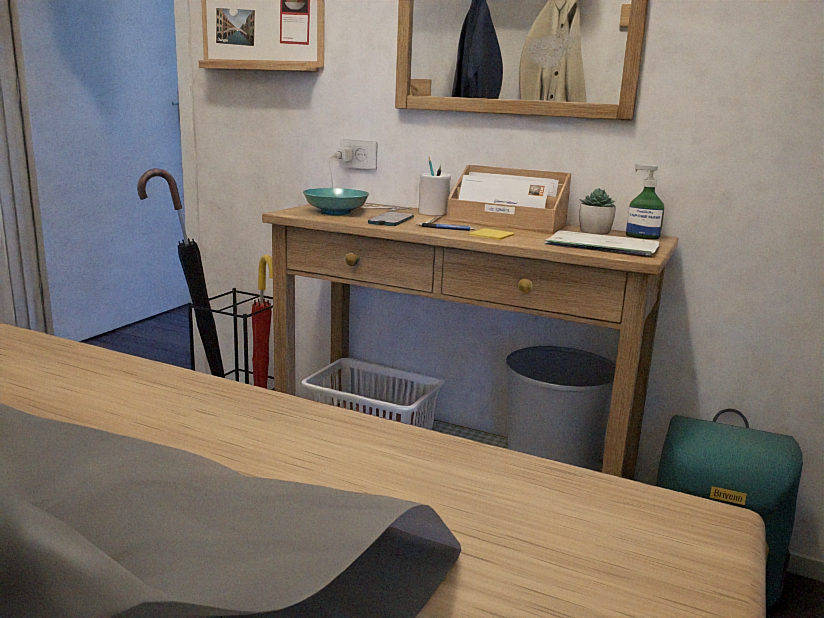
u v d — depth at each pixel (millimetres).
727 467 1527
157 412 204
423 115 1893
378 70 1918
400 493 168
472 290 1582
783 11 1490
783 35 1500
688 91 1604
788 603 1649
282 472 175
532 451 1667
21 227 2800
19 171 2767
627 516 162
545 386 1589
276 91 2073
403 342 2094
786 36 1498
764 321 1653
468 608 131
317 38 1956
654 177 1680
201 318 2113
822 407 1644
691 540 154
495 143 1827
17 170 2746
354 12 1907
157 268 3478
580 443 1637
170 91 3377
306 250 1750
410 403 2136
